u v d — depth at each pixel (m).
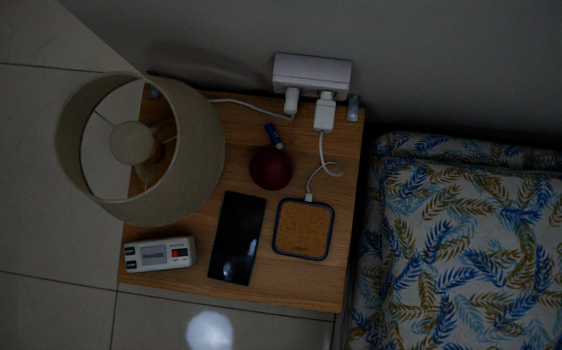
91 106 0.772
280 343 1.492
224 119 0.980
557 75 0.669
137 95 1.564
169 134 0.830
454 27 0.561
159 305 1.513
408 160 0.907
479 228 0.825
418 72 0.752
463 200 0.842
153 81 0.636
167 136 0.823
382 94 0.916
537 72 0.670
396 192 0.876
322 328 1.491
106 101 1.566
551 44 0.564
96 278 1.525
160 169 0.815
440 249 0.830
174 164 0.632
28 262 1.536
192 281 0.959
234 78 0.938
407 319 0.842
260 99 0.981
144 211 0.687
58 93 1.574
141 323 1.510
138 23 0.686
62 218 1.543
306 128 0.973
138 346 1.505
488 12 0.508
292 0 0.549
